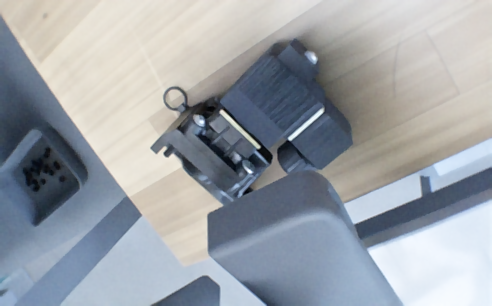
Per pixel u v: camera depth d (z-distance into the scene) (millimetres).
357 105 257
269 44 257
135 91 302
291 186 64
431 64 232
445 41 224
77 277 453
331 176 283
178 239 351
